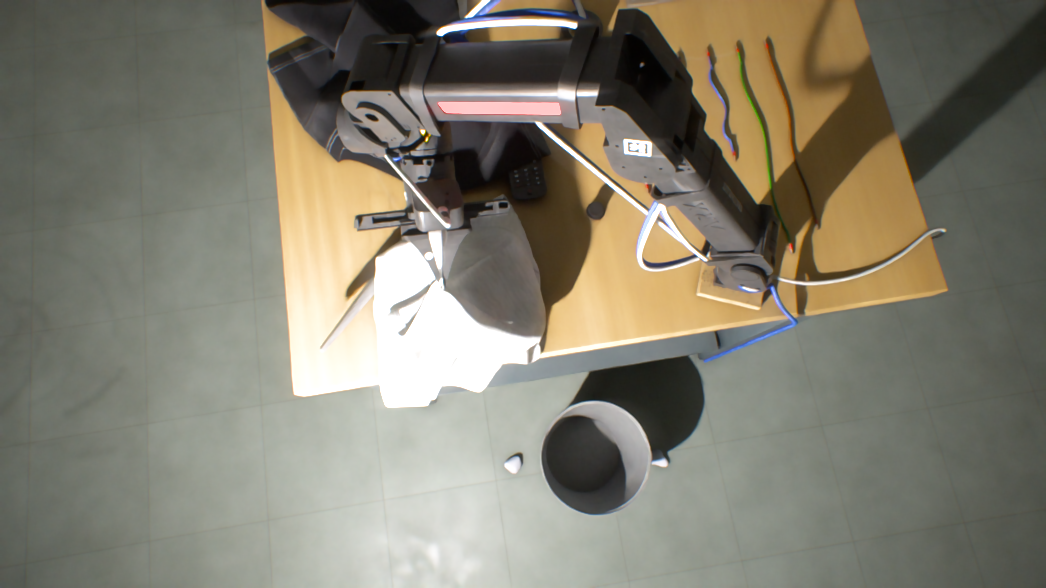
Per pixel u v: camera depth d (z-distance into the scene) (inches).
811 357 65.84
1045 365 66.04
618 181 33.59
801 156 34.10
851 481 62.98
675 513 61.99
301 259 32.30
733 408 64.47
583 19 18.25
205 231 67.99
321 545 60.78
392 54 21.06
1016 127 72.41
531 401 64.30
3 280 66.37
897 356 66.01
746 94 34.84
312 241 32.53
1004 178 70.92
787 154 34.11
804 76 35.24
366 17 34.45
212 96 71.74
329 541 60.88
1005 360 66.10
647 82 19.58
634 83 19.32
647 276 32.38
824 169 33.94
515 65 18.90
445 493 62.07
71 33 73.27
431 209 21.29
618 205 33.27
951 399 65.06
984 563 61.42
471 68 19.49
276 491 61.87
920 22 75.46
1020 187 70.69
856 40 35.82
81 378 64.14
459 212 22.36
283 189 33.18
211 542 60.71
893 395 65.05
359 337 31.40
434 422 63.65
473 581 60.24
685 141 20.77
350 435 63.23
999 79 73.82
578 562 60.79
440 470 62.57
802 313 32.17
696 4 36.22
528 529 61.41
